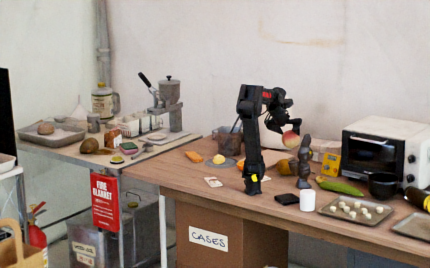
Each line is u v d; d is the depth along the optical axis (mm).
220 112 4071
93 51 4437
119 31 4370
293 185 3187
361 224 2804
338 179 3245
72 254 3818
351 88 3575
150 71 4304
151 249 4029
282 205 2984
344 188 3071
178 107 3831
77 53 4261
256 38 3810
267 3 3724
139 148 3680
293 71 3739
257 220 3053
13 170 3357
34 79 4102
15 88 4021
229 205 3121
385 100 3505
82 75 4334
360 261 2905
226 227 3253
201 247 3363
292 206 2973
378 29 3444
